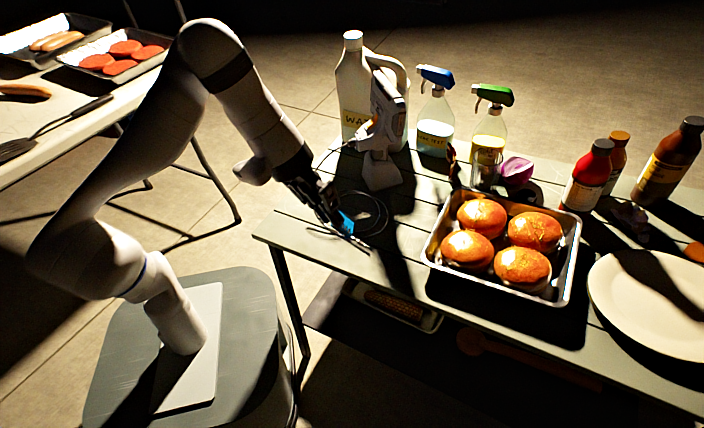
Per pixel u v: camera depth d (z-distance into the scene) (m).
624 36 2.822
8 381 1.496
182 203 2.045
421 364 1.189
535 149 2.132
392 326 1.274
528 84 2.548
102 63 1.376
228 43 0.536
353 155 1.205
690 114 2.217
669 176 0.923
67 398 1.434
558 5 3.237
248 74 0.569
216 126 2.491
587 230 0.954
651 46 2.702
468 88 2.577
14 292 1.750
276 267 1.106
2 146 1.110
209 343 1.175
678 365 0.746
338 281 1.402
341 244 0.976
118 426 1.059
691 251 0.898
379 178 1.069
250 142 0.623
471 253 0.861
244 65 0.559
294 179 0.690
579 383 1.106
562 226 0.952
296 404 1.326
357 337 1.258
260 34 3.336
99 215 2.026
